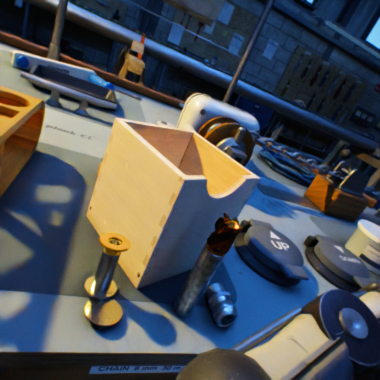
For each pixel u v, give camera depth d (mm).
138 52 1848
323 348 50
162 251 273
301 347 51
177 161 390
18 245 271
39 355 203
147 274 280
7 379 365
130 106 890
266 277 386
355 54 5718
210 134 577
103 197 318
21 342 201
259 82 5637
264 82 5660
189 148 384
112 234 258
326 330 53
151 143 341
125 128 284
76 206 357
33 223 303
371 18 5687
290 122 6263
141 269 275
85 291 257
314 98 6070
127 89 1094
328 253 467
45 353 203
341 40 5584
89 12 1758
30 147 409
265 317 323
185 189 238
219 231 236
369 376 62
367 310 58
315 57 5615
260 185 732
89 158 481
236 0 4814
